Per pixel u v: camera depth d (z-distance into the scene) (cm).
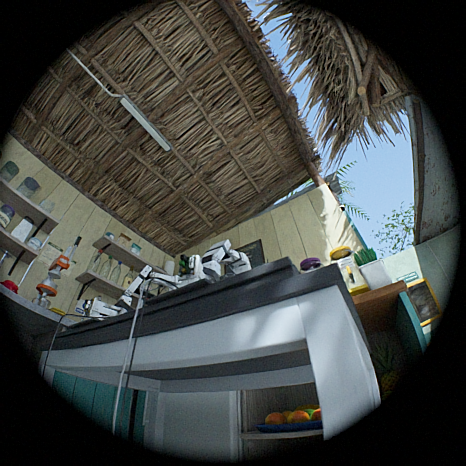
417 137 170.1
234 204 273.3
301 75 133.8
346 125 157.7
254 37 155.1
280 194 281.9
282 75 182.1
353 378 16.5
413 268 267.5
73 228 173.7
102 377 69.2
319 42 125.1
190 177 221.4
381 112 172.8
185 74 168.5
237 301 27.9
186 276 40.0
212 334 28.2
